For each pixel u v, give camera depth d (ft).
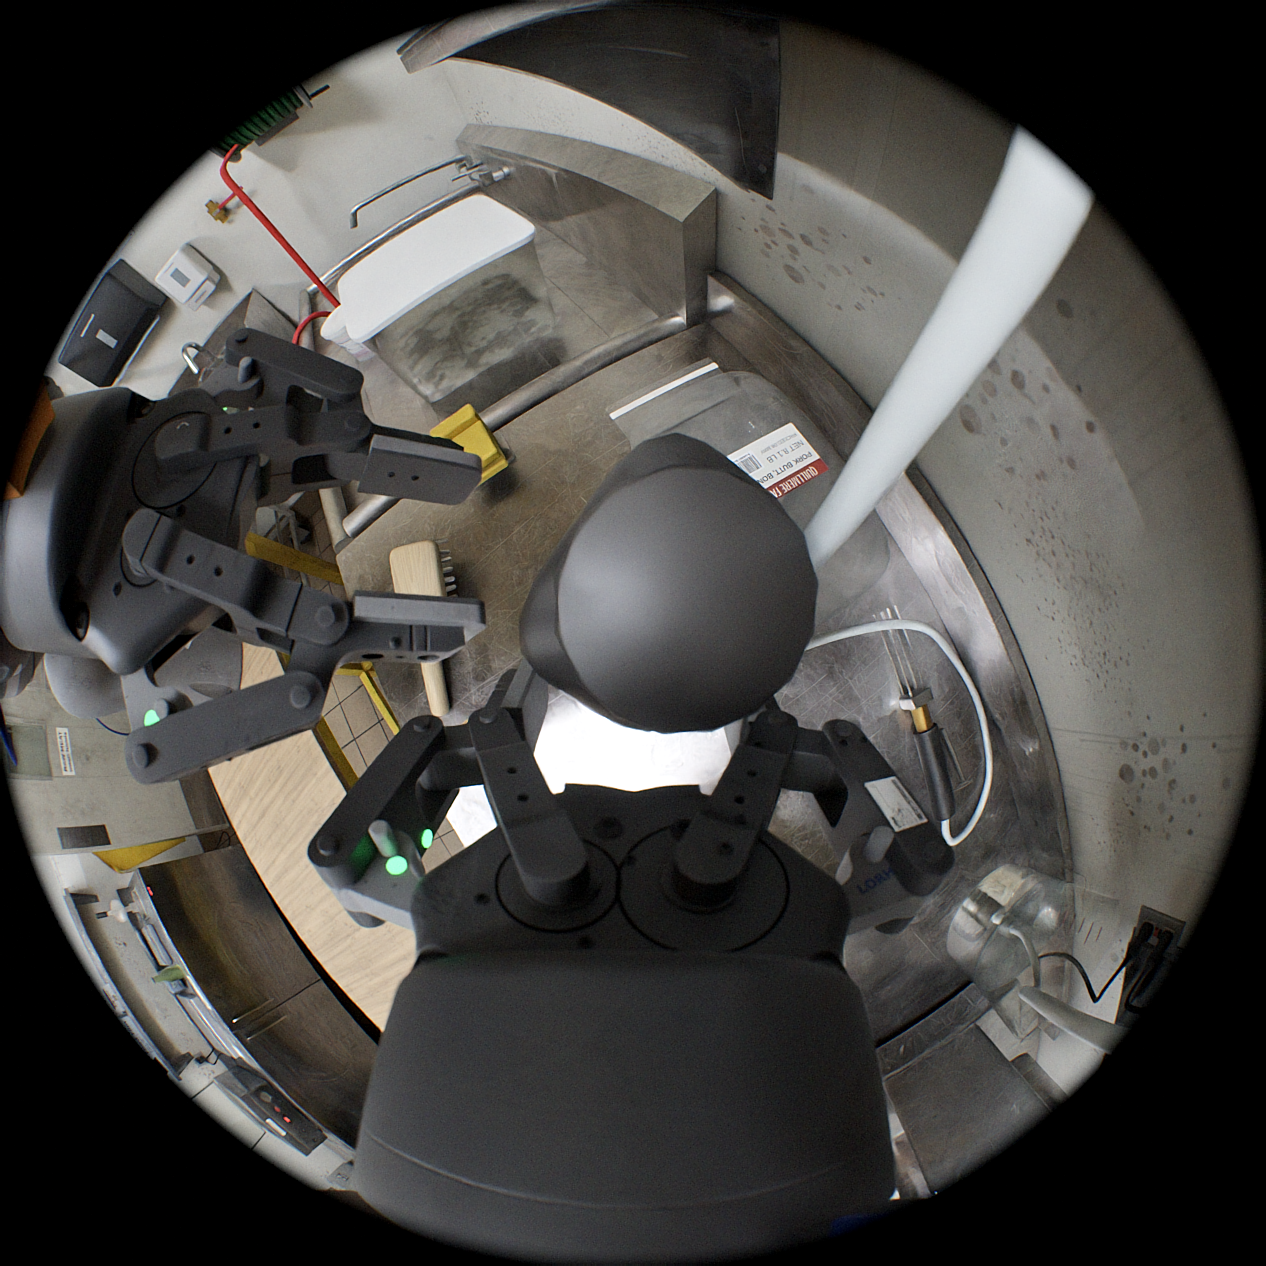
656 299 1.783
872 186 0.517
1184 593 0.309
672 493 0.314
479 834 1.578
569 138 1.154
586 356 1.736
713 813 0.264
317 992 3.694
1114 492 0.478
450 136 1.586
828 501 0.295
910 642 1.477
